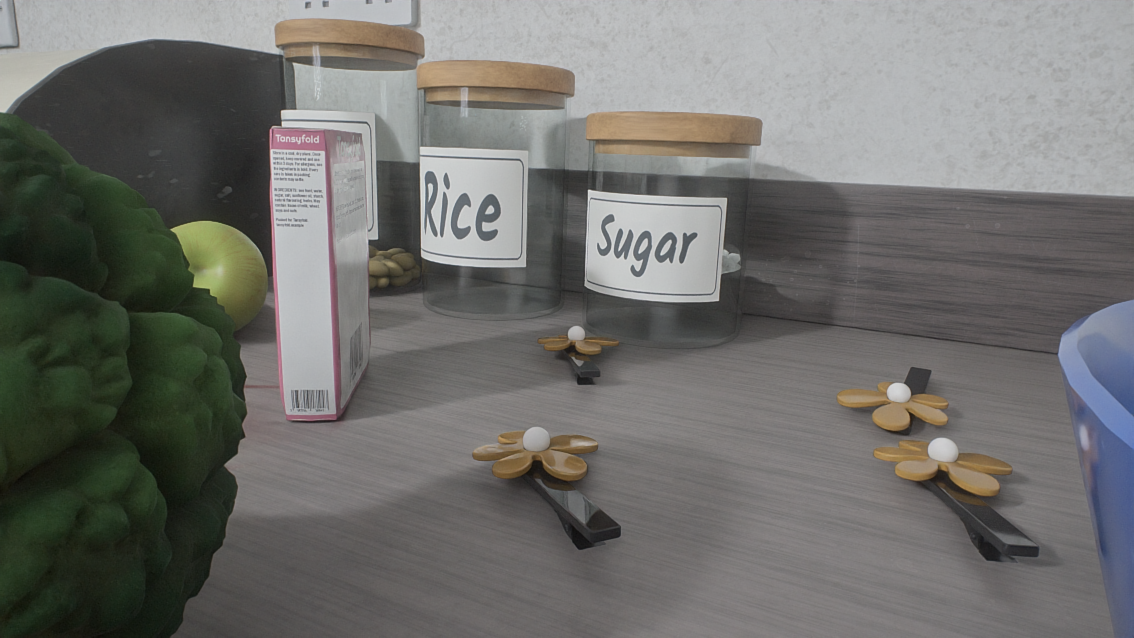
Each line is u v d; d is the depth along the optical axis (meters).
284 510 0.227
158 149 0.511
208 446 0.144
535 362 0.395
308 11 0.675
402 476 0.254
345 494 0.239
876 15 0.477
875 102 0.487
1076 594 0.198
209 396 0.142
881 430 0.313
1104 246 0.429
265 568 0.196
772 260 0.517
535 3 0.582
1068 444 0.305
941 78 0.468
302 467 0.258
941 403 0.322
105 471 0.120
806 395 0.356
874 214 0.481
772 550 0.214
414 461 0.266
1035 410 0.346
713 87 0.533
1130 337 0.127
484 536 0.216
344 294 0.306
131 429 0.131
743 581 0.198
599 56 0.567
